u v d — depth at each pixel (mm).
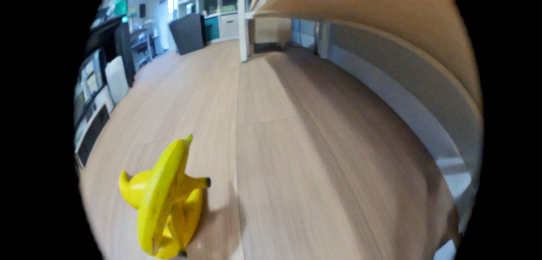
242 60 680
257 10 310
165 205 62
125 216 92
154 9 2267
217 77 539
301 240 144
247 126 304
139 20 1820
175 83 542
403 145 261
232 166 226
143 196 52
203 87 469
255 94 415
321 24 810
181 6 1246
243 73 559
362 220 153
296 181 210
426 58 163
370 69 494
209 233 140
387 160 231
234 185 200
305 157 245
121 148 207
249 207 176
